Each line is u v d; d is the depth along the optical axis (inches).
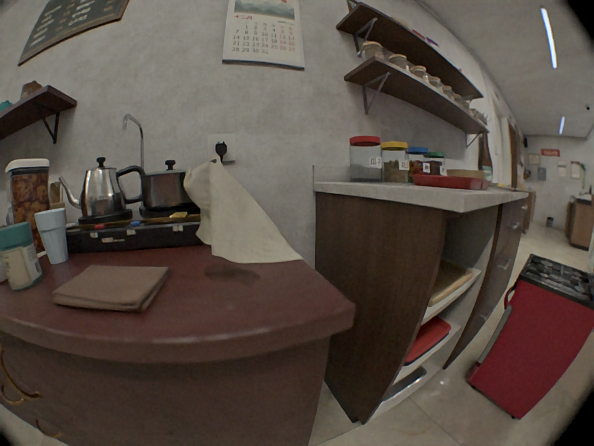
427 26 30.22
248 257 10.83
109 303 5.19
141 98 17.76
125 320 4.91
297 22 20.90
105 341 3.78
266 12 19.26
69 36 9.56
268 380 6.83
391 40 23.53
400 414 16.47
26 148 11.54
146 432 5.34
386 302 14.81
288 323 5.66
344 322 6.32
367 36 21.90
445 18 30.46
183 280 8.29
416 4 28.10
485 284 16.45
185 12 16.26
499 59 34.03
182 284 7.92
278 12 19.73
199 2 16.34
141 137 16.92
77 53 11.77
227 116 21.68
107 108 16.35
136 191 19.73
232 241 11.09
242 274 9.09
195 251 12.22
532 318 9.23
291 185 25.63
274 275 9.02
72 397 3.57
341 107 25.99
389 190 13.77
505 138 64.62
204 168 12.58
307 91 24.07
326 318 5.99
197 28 17.64
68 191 11.81
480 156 44.99
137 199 16.74
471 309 17.72
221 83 20.59
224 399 6.37
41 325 2.84
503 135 65.28
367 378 16.12
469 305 18.17
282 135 24.15
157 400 5.36
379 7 24.87
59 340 3.07
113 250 11.37
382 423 15.91
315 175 25.76
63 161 15.14
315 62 23.58
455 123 34.76
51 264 7.48
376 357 15.29
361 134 27.73
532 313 9.48
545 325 6.75
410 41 22.16
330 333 6.21
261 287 7.94
